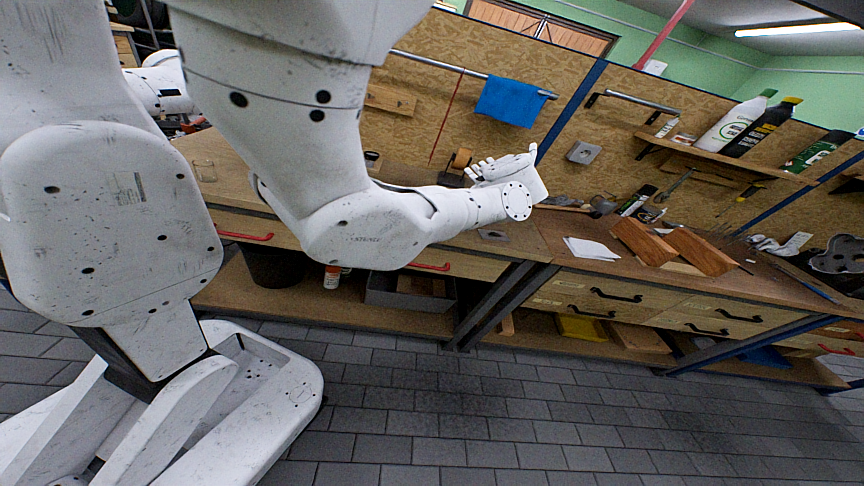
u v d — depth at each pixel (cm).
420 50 92.6
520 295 104.8
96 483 48.6
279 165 16.3
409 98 101.6
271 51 11.8
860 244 121.1
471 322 120.9
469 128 111.2
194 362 53.8
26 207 19.2
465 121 109.2
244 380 91.1
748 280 106.5
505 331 136.5
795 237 148.0
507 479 102.6
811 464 137.1
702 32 402.4
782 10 279.5
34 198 19.1
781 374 164.8
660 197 124.6
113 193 22.6
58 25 19.0
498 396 128.6
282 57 12.0
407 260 31.1
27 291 22.9
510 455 109.4
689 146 103.8
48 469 54.3
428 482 96.5
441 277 160.5
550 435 119.2
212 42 11.6
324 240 20.5
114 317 29.0
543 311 161.0
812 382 165.5
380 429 106.3
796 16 283.5
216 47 11.7
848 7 225.0
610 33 409.5
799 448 143.0
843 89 339.3
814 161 108.4
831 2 223.1
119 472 48.6
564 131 111.2
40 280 22.3
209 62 12.2
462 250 87.2
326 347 128.6
